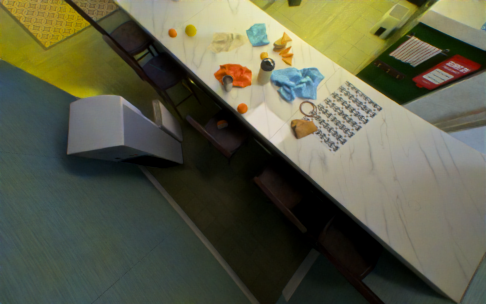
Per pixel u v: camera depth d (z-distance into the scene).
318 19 2.465
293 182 1.183
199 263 1.228
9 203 0.624
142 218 1.103
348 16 2.478
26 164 0.790
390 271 1.027
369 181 0.918
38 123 1.082
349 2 2.550
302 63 1.135
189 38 1.183
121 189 1.175
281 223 1.691
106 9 2.455
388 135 0.994
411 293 0.900
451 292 0.793
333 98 1.058
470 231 0.861
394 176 0.927
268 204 1.740
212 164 1.852
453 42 1.309
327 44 2.342
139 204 1.202
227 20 1.233
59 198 0.769
